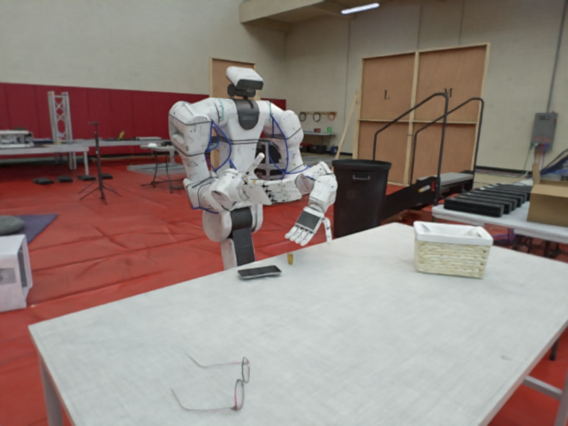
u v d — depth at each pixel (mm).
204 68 12793
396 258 1475
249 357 848
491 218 2048
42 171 8409
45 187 6607
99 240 3896
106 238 3964
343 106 13372
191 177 1514
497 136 9947
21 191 6231
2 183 6897
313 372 802
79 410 684
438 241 1291
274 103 14991
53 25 9764
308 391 746
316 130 13701
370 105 7902
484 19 9769
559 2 8604
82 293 2739
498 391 755
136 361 825
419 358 857
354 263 1415
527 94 9323
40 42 9649
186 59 12316
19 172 8205
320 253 1513
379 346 899
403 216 5135
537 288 1231
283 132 1651
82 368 798
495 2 9533
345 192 3895
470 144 6575
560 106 8876
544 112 9122
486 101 10018
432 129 7024
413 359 853
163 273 3119
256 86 1489
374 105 7833
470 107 6488
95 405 697
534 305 1116
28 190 6322
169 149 6070
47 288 2803
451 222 4882
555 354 2056
